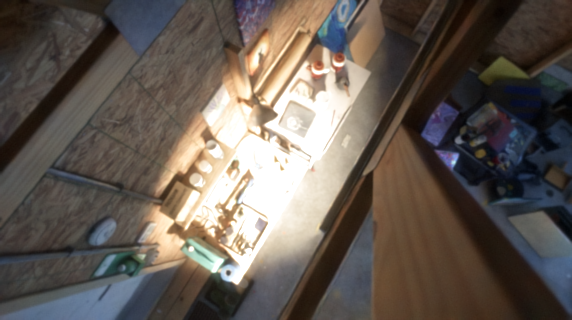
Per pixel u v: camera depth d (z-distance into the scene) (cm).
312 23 263.7
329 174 341.2
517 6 39.7
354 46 341.8
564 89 335.0
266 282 313.7
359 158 66.8
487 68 359.4
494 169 287.5
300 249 321.9
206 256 204.5
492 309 10.9
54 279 124.8
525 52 330.7
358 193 56.0
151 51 104.7
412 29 382.3
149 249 200.7
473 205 21.0
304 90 277.4
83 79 61.1
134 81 105.1
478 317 11.3
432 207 20.6
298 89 277.5
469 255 13.9
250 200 243.4
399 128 51.0
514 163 288.5
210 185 188.6
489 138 290.6
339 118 273.8
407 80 71.4
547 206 336.3
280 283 313.7
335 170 342.4
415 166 29.8
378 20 361.0
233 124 219.8
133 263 171.8
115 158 118.4
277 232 325.6
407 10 365.6
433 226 18.9
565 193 340.0
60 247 117.2
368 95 364.5
